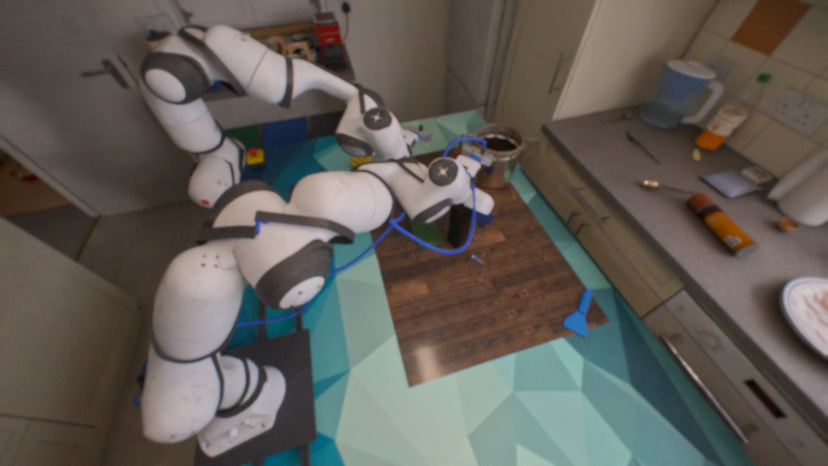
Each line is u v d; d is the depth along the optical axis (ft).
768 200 3.390
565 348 3.001
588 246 4.270
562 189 4.506
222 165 2.871
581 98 4.376
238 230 1.393
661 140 4.116
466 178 2.398
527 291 3.392
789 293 2.575
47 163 6.182
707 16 3.919
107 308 4.848
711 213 3.092
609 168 3.783
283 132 6.851
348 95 2.632
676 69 3.823
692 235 3.111
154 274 6.393
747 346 2.499
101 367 4.533
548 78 4.458
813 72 3.159
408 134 2.876
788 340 2.440
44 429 3.635
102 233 7.131
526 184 4.475
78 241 6.996
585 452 2.484
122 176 6.797
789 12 3.229
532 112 5.008
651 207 3.363
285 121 7.133
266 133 6.841
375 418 2.665
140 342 5.496
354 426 2.632
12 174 8.237
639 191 3.522
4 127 5.534
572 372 2.863
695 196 3.241
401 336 3.108
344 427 2.629
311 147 5.157
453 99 7.357
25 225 7.343
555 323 3.157
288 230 1.438
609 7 3.477
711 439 2.519
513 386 2.800
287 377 2.812
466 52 6.111
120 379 5.006
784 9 3.259
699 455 2.455
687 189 3.525
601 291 3.376
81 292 4.485
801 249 2.977
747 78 3.672
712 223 3.072
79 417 4.051
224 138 2.781
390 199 1.865
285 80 2.226
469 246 3.794
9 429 3.319
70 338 4.187
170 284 1.294
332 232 1.577
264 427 2.549
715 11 3.829
